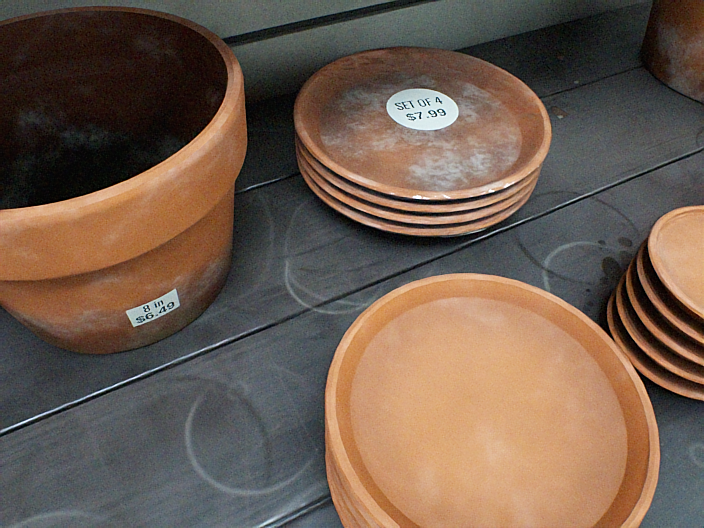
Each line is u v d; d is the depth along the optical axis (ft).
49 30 1.183
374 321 0.930
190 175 0.886
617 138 1.725
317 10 1.690
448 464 0.795
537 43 2.105
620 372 0.875
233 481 1.012
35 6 1.322
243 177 1.558
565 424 0.839
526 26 2.158
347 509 0.820
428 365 0.900
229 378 1.148
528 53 2.053
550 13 2.171
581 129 1.750
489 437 0.823
